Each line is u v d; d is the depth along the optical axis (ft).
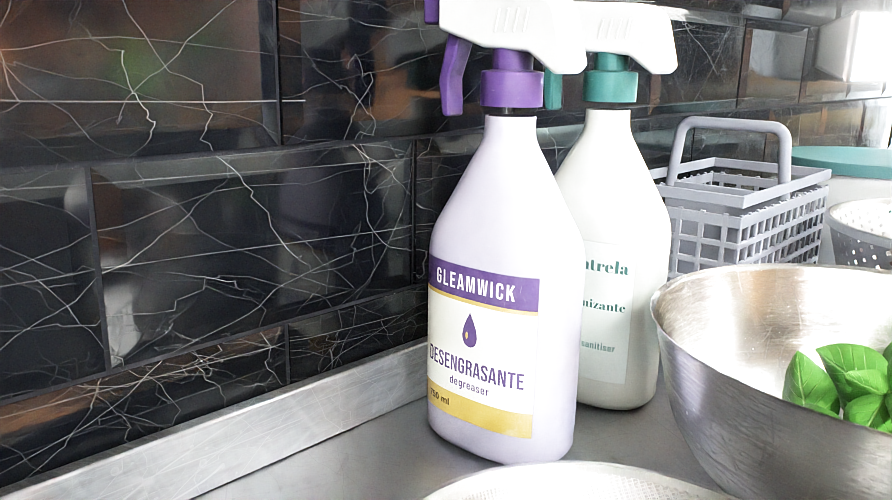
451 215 1.326
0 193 0.971
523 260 1.230
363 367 1.461
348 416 1.456
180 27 1.101
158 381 1.189
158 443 1.161
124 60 1.051
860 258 1.720
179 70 1.112
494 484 0.906
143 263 1.131
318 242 1.372
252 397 1.329
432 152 1.546
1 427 1.027
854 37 3.028
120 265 1.109
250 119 1.216
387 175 1.466
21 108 0.966
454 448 1.405
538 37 1.184
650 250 1.467
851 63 3.065
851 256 1.758
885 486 0.835
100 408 1.124
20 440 1.046
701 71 2.387
